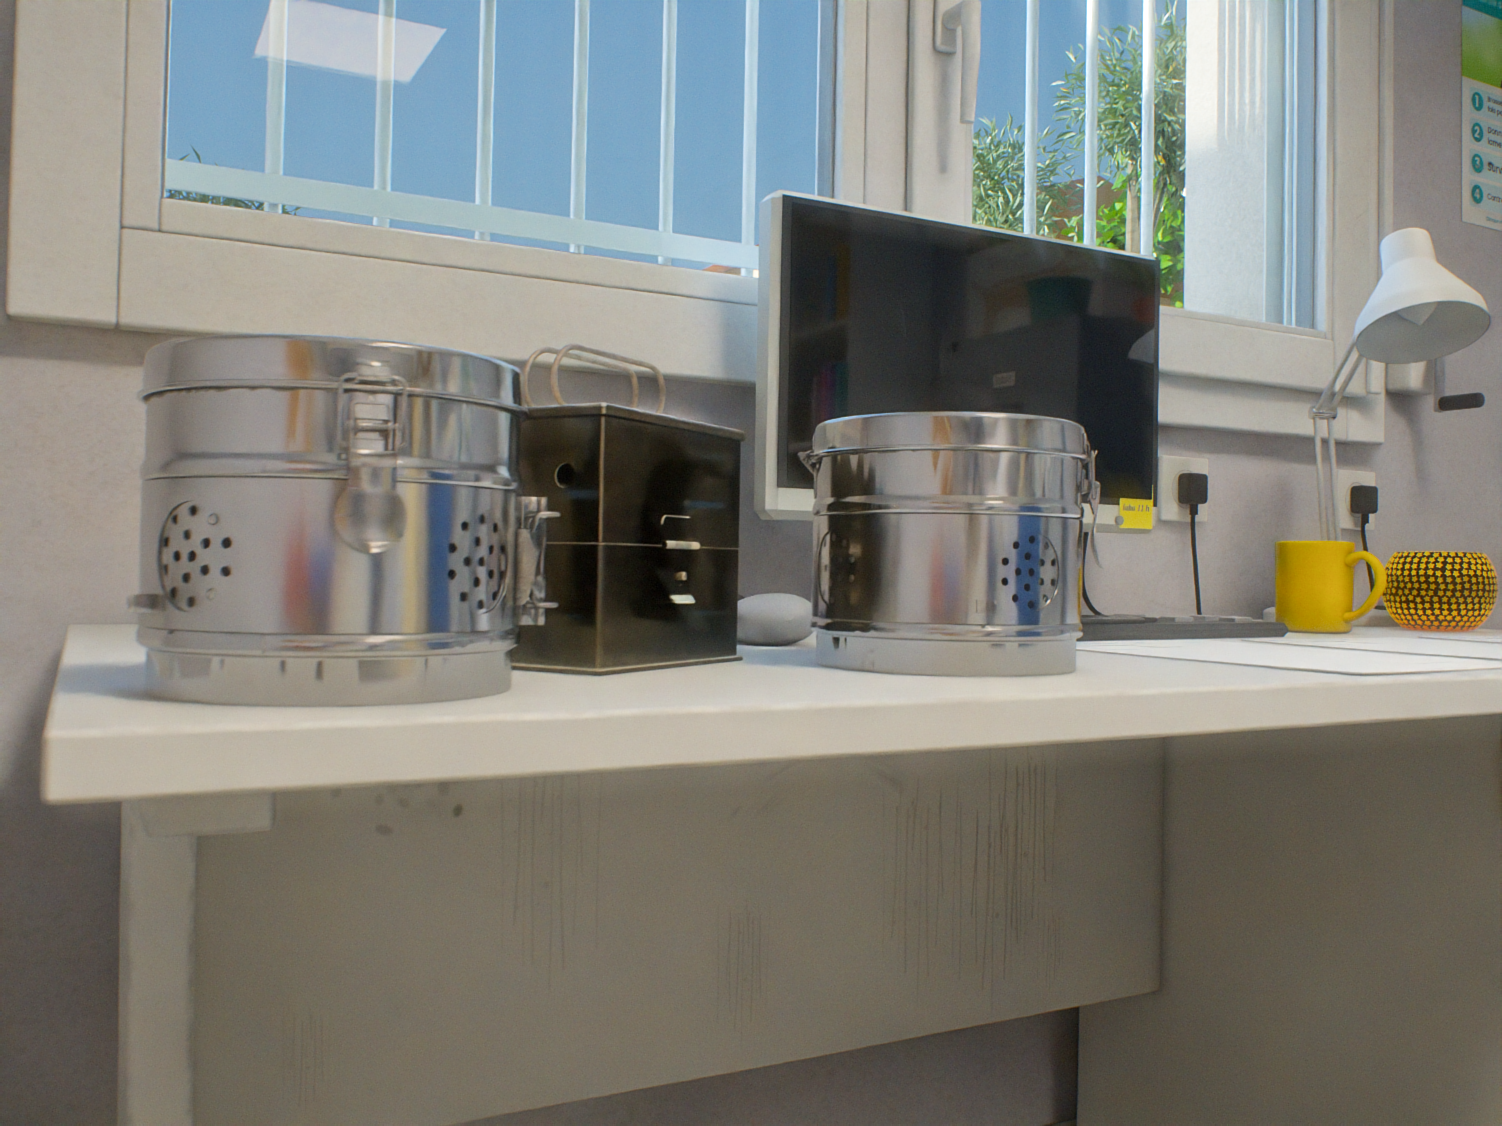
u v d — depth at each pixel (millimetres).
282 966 982
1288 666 803
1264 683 695
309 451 498
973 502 701
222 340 499
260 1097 974
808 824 1202
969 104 1375
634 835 1120
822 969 1210
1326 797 1232
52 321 1046
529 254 1225
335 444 500
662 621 718
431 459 519
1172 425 1640
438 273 1182
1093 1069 1505
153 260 1069
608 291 1261
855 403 1266
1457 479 1945
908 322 1296
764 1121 1381
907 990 1255
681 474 733
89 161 1045
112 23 1053
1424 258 1399
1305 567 1319
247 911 970
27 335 1053
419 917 1032
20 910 1051
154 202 1071
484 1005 1057
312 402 498
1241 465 1722
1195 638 1164
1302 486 1779
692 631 745
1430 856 1134
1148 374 1451
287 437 497
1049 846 1339
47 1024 1060
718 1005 1158
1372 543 1850
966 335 1330
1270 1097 1280
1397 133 1878
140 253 1064
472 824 1052
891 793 1246
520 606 597
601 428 668
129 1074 807
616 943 1112
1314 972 1238
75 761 422
